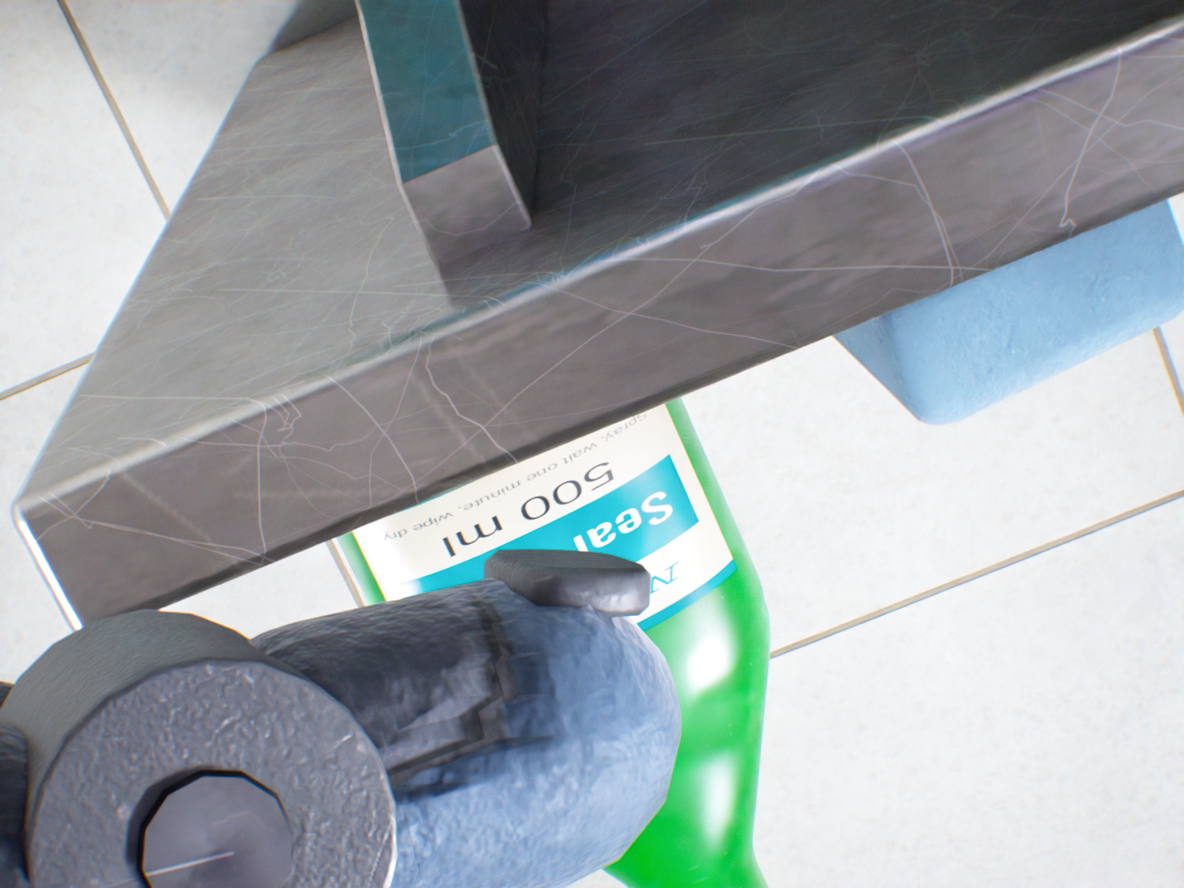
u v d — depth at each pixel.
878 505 0.915
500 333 0.472
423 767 0.120
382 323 0.488
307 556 0.922
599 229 0.484
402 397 0.476
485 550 0.546
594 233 0.483
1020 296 0.494
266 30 0.854
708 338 0.472
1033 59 0.466
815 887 0.971
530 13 0.658
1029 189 0.462
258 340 0.516
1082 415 0.903
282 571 0.924
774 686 0.941
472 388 0.476
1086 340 0.499
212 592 0.927
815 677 0.940
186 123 0.865
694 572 0.559
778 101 0.515
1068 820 0.961
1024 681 0.940
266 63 0.836
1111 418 0.904
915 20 0.528
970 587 0.927
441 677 0.121
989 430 0.905
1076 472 0.911
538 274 0.474
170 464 0.481
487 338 0.472
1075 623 0.932
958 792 0.957
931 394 0.497
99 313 0.889
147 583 0.490
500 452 0.480
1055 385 0.899
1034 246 0.467
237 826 0.116
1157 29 0.454
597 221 0.490
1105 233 0.493
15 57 0.857
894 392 0.510
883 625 0.932
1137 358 0.896
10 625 0.932
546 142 0.567
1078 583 0.926
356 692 0.120
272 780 0.117
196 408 0.490
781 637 0.934
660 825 0.580
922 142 0.460
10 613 0.930
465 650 0.123
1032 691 0.942
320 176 0.636
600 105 0.577
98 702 0.114
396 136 0.511
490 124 0.504
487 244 0.507
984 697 0.943
